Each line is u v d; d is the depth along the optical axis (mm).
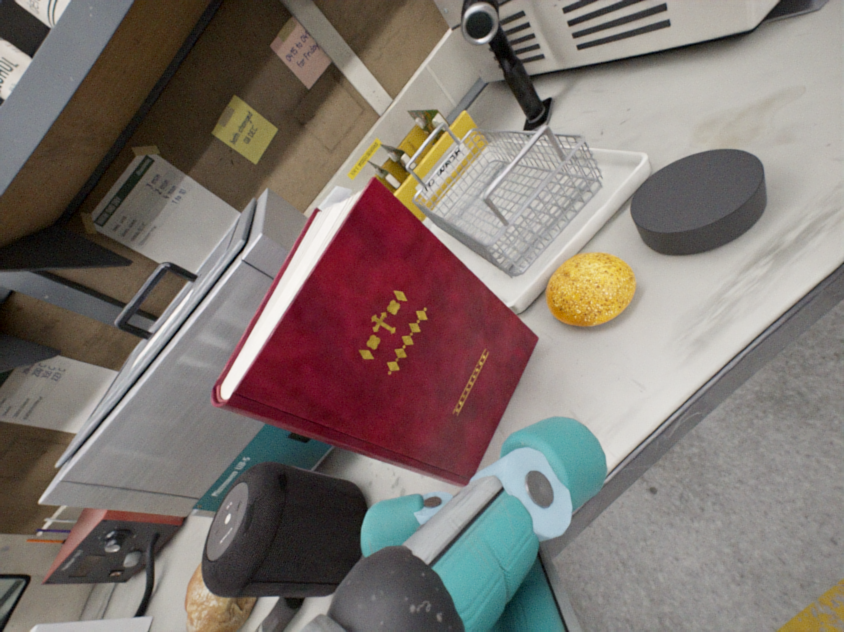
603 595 886
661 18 362
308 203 818
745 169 246
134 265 748
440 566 53
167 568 606
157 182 696
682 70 380
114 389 364
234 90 676
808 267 221
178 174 702
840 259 214
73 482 330
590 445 81
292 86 706
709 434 903
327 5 671
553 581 69
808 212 236
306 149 765
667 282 272
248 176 748
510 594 58
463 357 268
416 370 242
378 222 208
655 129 362
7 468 850
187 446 355
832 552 707
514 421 301
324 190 795
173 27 541
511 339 300
